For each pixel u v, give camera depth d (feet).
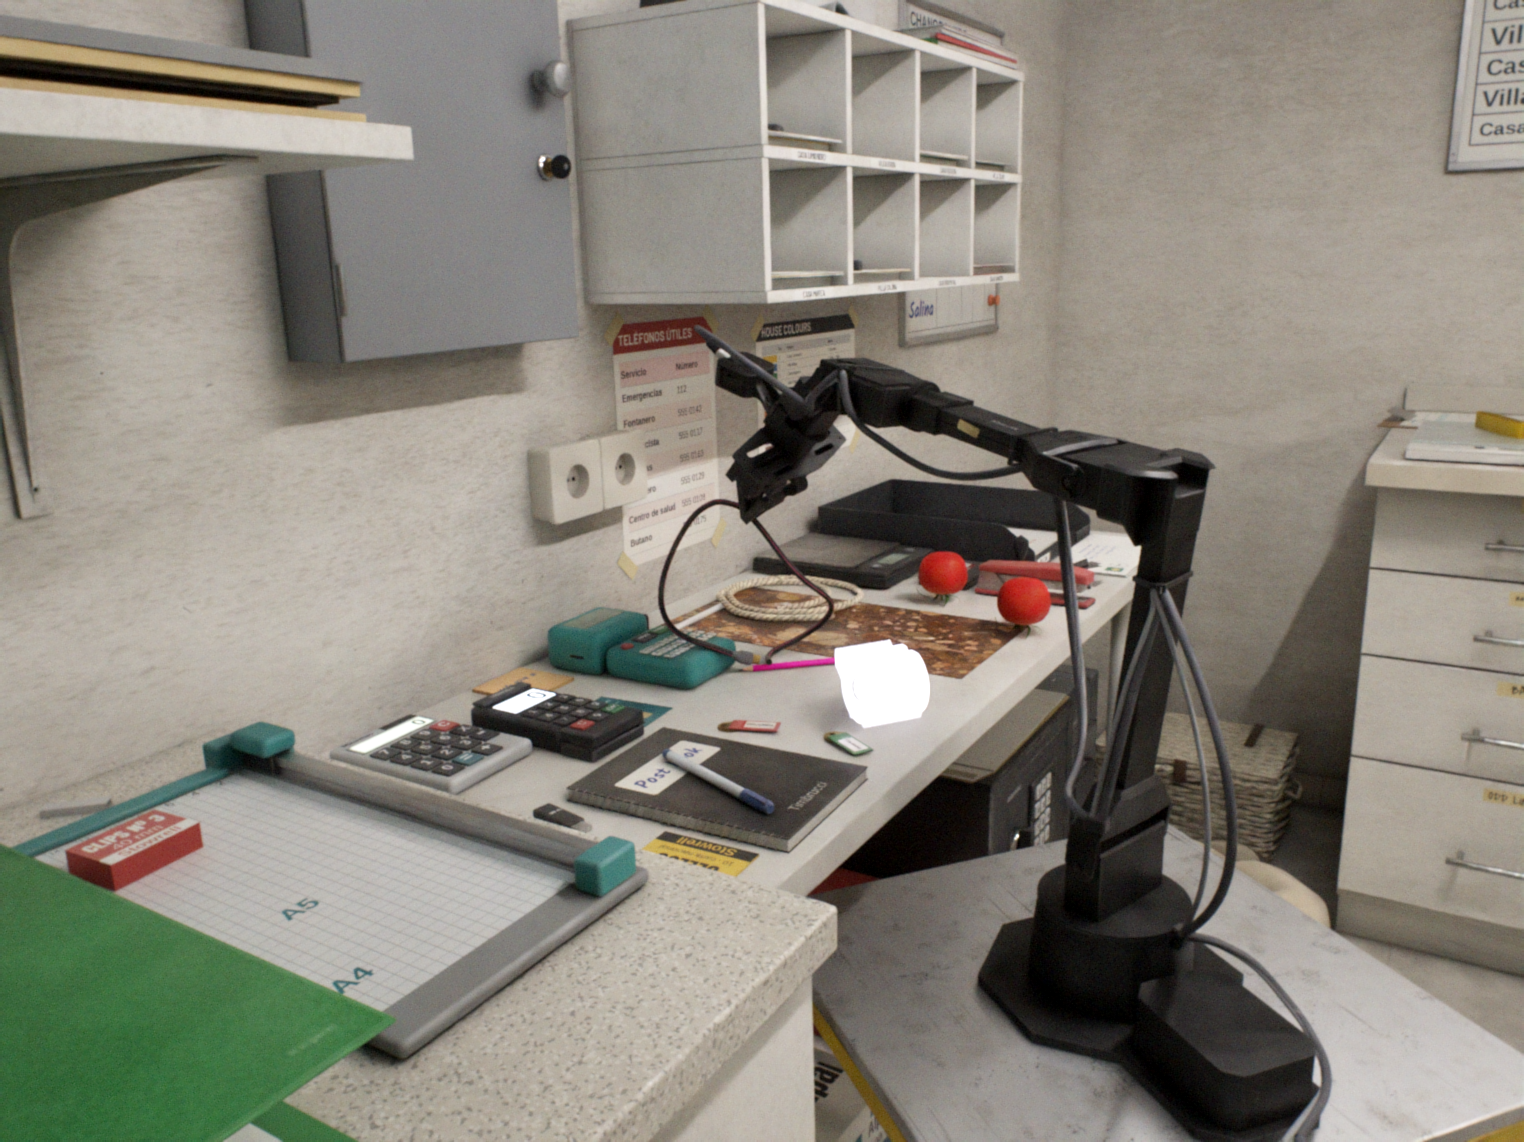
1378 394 8.029
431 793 2.669
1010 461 3.120
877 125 4.957
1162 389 8.764
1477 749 6.402
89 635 3.011
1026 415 8.695
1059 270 8.965
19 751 2.895
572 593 4.586
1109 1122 2.771
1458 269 7.629
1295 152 7.965
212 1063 1.531
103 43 1.976
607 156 4.260
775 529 5.830
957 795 5.294
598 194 4.318
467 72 3.540
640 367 4.787
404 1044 1.906
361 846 2.550
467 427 4.030
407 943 2.180
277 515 3.438
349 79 2.383
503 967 2.100
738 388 3.868
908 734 3.667
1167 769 8.176
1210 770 8.032
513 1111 1.800
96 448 2.975
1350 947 3.429
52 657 2.938
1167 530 2.816
